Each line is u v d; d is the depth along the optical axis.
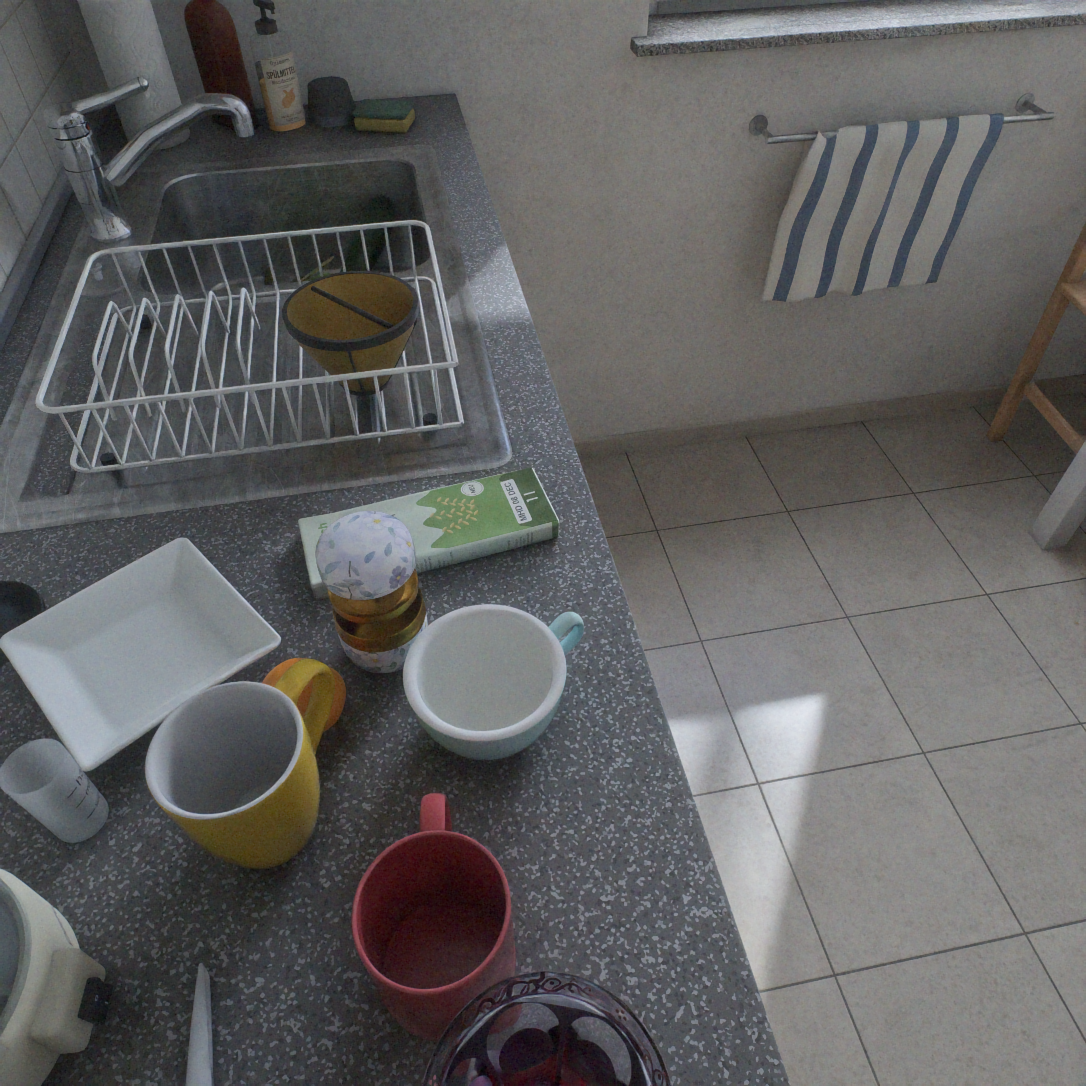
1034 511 2.007
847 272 1.797
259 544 0.721
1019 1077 1.210
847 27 1.483
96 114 1.354
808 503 2.032
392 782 0.568
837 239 1.722
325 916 0.507
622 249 1.753
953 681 1.677
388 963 0.486
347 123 1.368
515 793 0.561
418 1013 0.416
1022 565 1.889
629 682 0.621
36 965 0.433
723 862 1.429
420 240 1.241
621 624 0.659
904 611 1.800
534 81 1.480
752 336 1.985
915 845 1.447
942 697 1.652
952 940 1.340
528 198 1.634
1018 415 2.260
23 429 0.828
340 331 0.855
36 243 1.055
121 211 1.088
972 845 1.446
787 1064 1.224
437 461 0.790
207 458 0.783
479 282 1.021
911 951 1.329
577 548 0.715
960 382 2.229
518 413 0.843
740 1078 0.448
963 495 2.047
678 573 1.880
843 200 1.667
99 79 1.353
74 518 0.740
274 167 1.254
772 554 1.917
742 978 0.482
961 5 1.571
